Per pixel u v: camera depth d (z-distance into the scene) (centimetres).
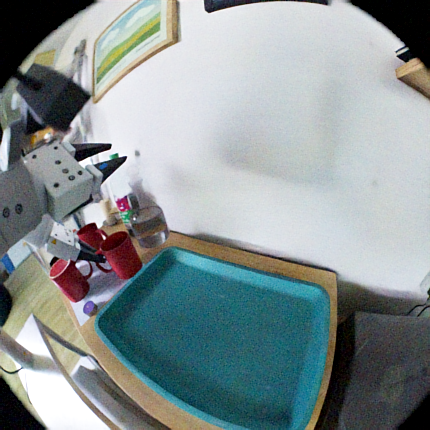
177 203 44.7
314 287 25.4
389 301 26.8
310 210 28.5
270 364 17.6
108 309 23.8
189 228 48.4
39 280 115.9
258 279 30.1
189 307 27.4
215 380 16.3
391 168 15.4
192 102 25.9
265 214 33.9
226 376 16.8
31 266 138.1
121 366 16.9
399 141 11.9
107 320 22.9
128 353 18.2
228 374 17.0
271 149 25.7
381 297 28.1
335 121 17.3
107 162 17.1
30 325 24.6
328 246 30.4
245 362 18.4
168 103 27.8
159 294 30.0
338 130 17.9
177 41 16.3
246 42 14.0
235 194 34.6
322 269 34.2
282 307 25.7
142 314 25.9
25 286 100.2
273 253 38.9
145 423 26.2
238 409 12.2
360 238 25.4
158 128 32.9
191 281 32.7
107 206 54.0
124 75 24.7
